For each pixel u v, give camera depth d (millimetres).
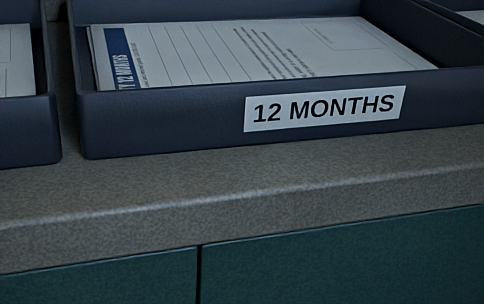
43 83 424
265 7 583
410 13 523
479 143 383
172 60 461
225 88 337
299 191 327
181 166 339
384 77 364
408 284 408
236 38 516
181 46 491
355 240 370
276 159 351
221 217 320
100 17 543
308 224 342
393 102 375
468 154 369
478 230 400
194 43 499
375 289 400
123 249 312
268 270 361
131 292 337
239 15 579
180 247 325
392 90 370
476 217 392
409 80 370
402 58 490
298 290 378
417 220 377
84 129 327
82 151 336
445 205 368
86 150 334
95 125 326
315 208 337
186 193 314
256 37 521
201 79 429
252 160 349
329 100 361
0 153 318
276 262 359
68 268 315
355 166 349
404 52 504
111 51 472
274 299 376
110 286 330
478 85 388
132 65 447
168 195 312
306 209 336
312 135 371
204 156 350
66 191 310
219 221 321
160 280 339
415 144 377
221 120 347
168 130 341
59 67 463
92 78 437
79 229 297
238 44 502
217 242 338
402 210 359
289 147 365
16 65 427
